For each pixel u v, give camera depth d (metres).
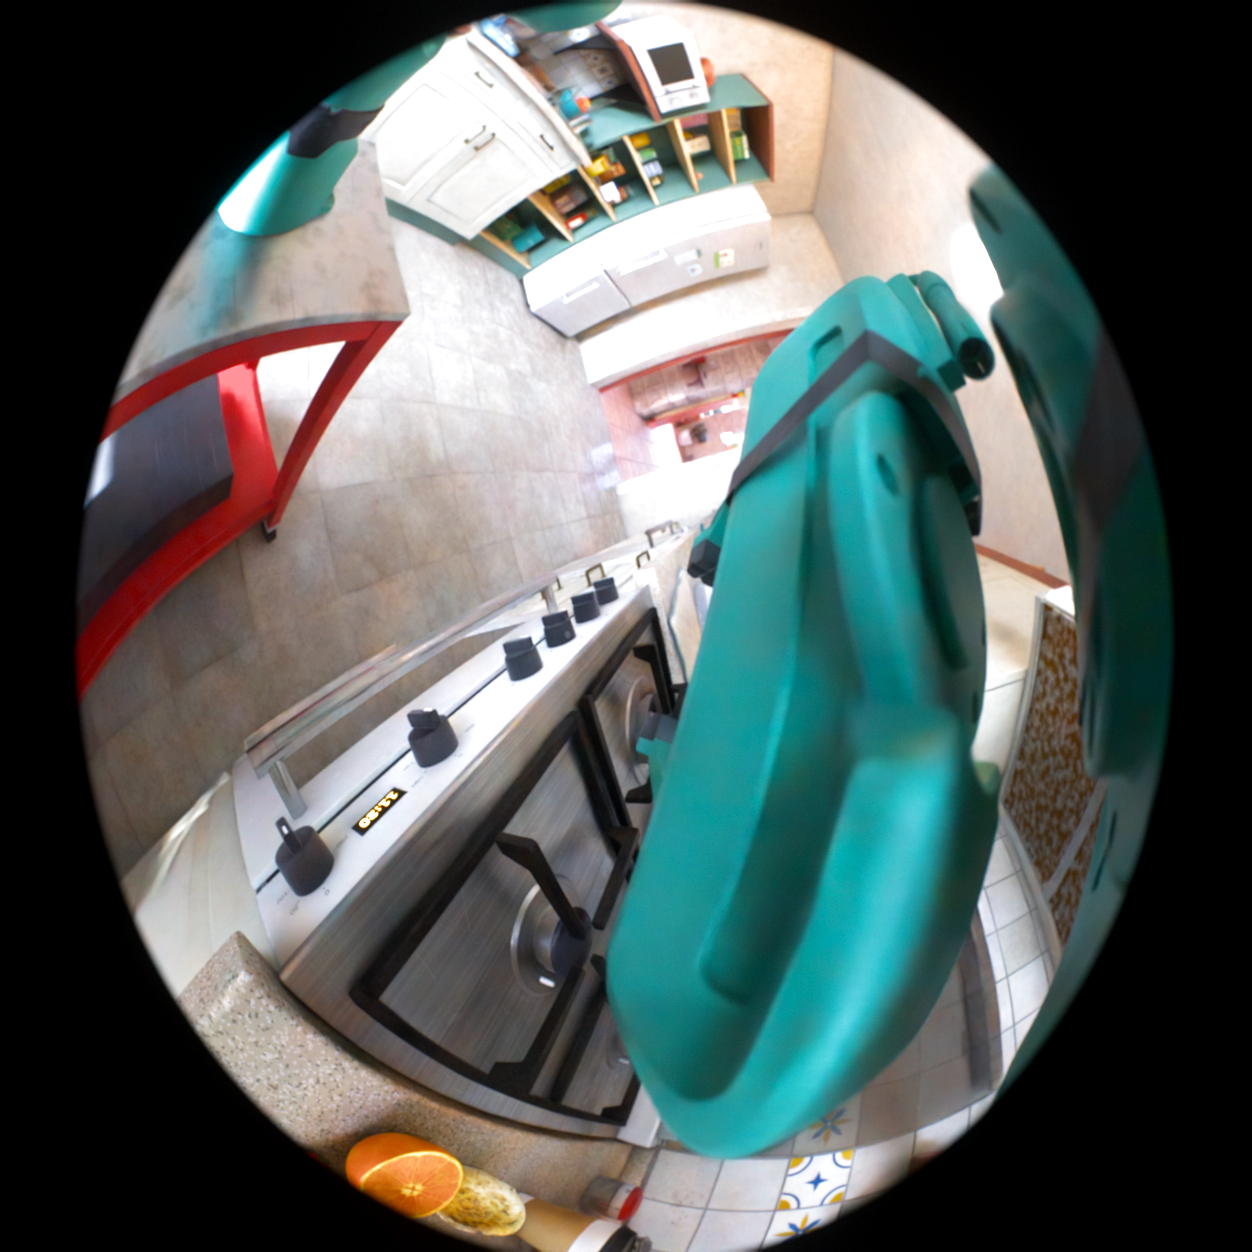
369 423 0.860
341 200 0.114
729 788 0.060
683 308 2.222
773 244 1.735
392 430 0.957
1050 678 0.266
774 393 0.094
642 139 0.790
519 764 0.237
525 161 0.709
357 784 0.200
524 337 1.798
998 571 0.701
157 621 0.222
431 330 1.089
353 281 0.181
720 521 0.131
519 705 0.276
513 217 1.352
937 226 0.435
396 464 0.983
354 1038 0.064
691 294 2.153
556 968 0.190
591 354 2.596
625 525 3.015
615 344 2.505
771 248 1.759
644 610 0.532
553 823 0.260
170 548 0.201
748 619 0.074
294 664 0.621
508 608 0.450
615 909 0.324
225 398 0.267
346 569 0.802
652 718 0.128
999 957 0.169
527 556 1.687
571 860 0.272
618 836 0.312
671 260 1.590
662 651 0.565
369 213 0.161
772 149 0.714
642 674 0.489
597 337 2.525
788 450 0.078
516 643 0.334
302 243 0.101
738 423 6.650
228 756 0.391
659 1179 0.125
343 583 0.791
